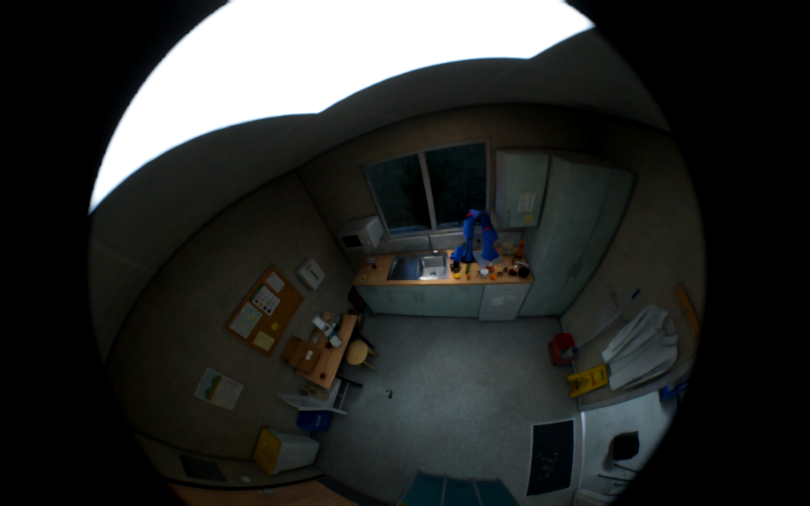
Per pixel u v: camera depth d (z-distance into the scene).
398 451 1.331
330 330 1.817
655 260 0.338
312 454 1.244
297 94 0.188
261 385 1.214
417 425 1.510
